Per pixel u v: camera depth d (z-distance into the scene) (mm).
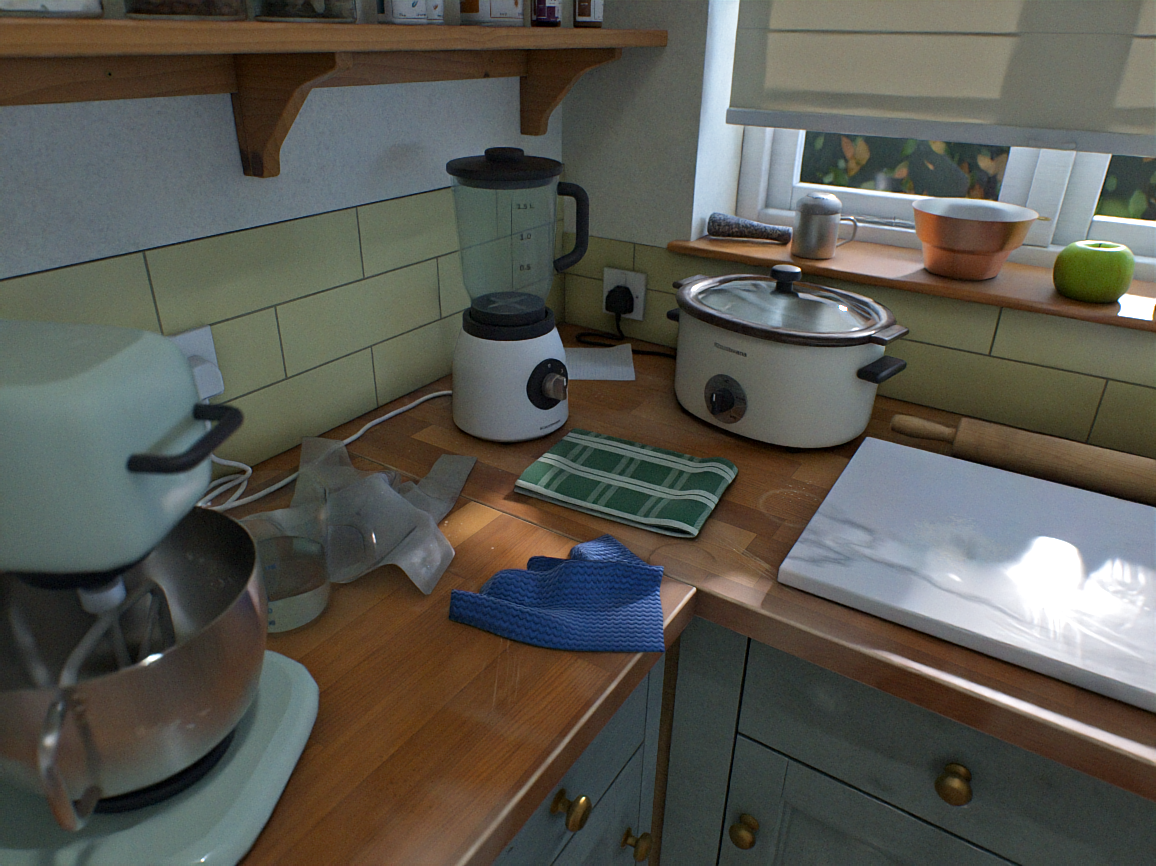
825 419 1066
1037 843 761
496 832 588
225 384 982
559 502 975
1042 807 744
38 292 780
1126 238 1218
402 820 585
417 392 1270
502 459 1077
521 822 620
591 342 1471
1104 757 663
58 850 521
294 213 1010
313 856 559
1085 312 1062
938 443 1139
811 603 815
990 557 851
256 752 594
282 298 1019
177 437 487
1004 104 1095
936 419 1210
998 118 1105
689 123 1300
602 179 1425
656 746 957
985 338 1166
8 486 428
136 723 479
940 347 1205
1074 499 962
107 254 832
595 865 909
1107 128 1043
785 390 1055
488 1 1004
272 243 986
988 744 751
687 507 936
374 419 1181
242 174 936
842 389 1051
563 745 651
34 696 448
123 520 450
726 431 1163
